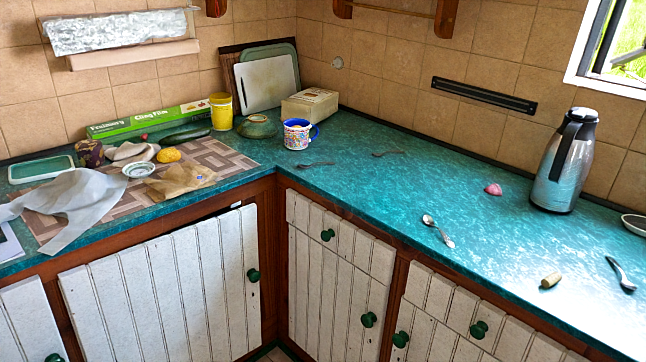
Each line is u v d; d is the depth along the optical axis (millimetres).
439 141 1629
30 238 1050
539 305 920
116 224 1114
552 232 1158
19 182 1268
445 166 1477
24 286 1017
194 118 1732
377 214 1202
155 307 1299
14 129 1354
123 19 1362
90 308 1159
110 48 1462
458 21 1436
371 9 1666
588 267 1036
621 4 1233
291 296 1664
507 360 1025
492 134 1479
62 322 1145
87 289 1131
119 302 1210
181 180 1297
